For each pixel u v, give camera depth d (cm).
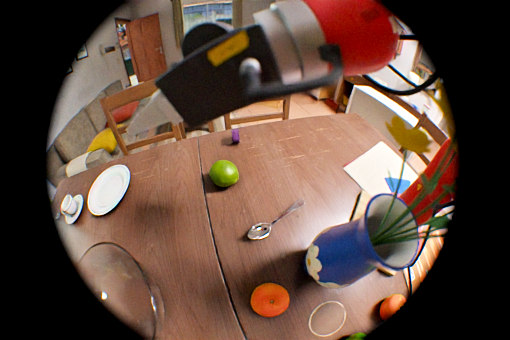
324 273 14.6
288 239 28.2
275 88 5.1
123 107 127.1
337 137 51.6
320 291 20.2
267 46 7.4
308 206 33.2
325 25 6.3
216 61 8.0
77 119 74.1
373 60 7.5
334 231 16.5
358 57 7.6
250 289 21.4
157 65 297.6
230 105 10.6
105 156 75.1
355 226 12.9
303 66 8.7
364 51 7.0
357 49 7.0
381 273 19.9
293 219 31.2
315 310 17.6
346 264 11.9
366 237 9.1
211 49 7.4
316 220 30.8
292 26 6.8
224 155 44.3
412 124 70.3
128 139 112.4
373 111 101.9
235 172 34.2
